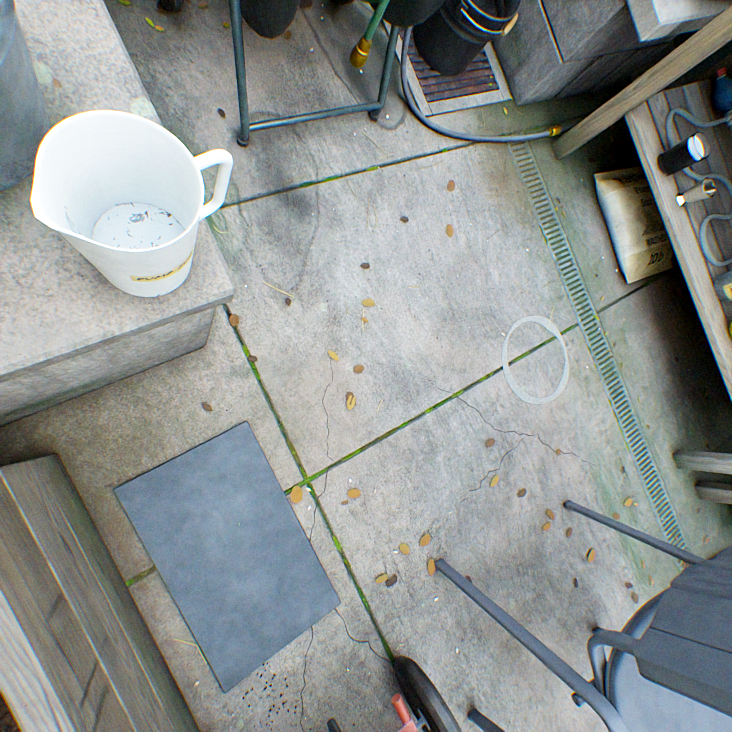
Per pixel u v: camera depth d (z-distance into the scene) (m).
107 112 0.336
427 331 1.195
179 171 0.391
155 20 0.979
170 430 0.905
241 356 0.982
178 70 0.989
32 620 0.479
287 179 1.072
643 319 1.596
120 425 0.868
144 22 0.970
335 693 0.989
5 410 0.660
